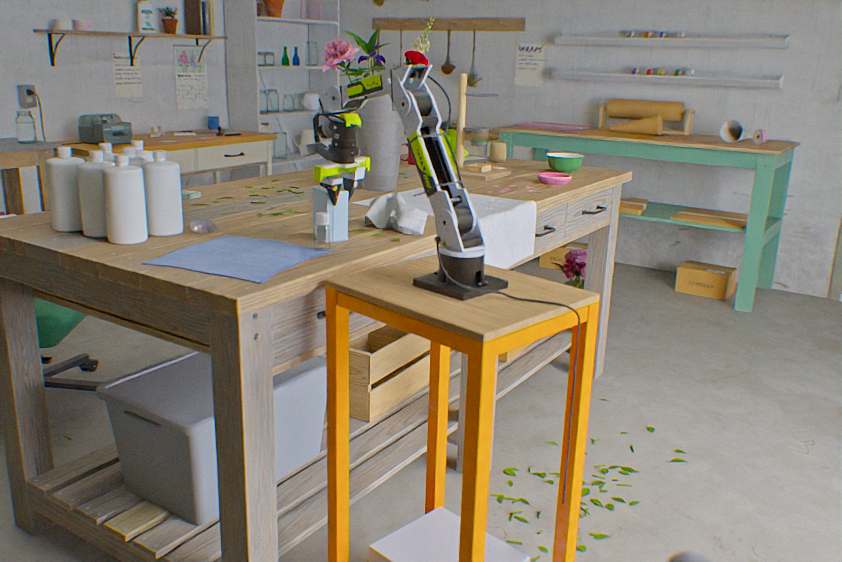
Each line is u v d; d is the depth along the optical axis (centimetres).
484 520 146.2
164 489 201.7
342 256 177.1
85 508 204.4
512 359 312.4
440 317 141.5
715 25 465.8
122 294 171.1
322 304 172.2
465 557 147.6
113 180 177.7
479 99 564.9
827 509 245.2
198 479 192.6
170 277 157.8
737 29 459.6
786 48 447.5
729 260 491.6
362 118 252.1
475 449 140.2
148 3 491.7
